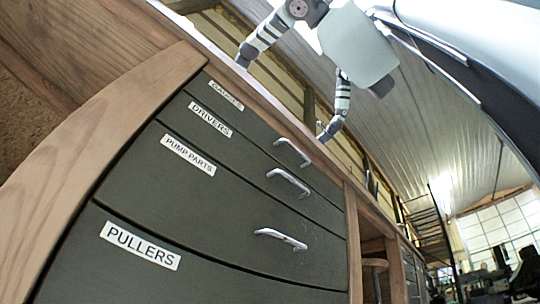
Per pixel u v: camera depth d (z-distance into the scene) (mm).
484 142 4215
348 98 908
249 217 328
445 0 133
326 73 3551
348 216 592
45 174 135
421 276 1280
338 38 443
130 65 477
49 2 304
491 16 80
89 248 148
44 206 124
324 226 479
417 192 5901
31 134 507
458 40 135
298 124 569
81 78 532
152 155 252
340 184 671
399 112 3964
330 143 3313
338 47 459
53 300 96
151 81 291
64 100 600
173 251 215
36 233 108
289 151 516
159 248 204
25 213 106
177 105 322
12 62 420
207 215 274
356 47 447
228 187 326
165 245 212
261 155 426
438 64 247
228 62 453
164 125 293
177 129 302
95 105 206
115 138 214
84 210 160
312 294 340
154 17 367
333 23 432
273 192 400
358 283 465
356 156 4246
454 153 4623
